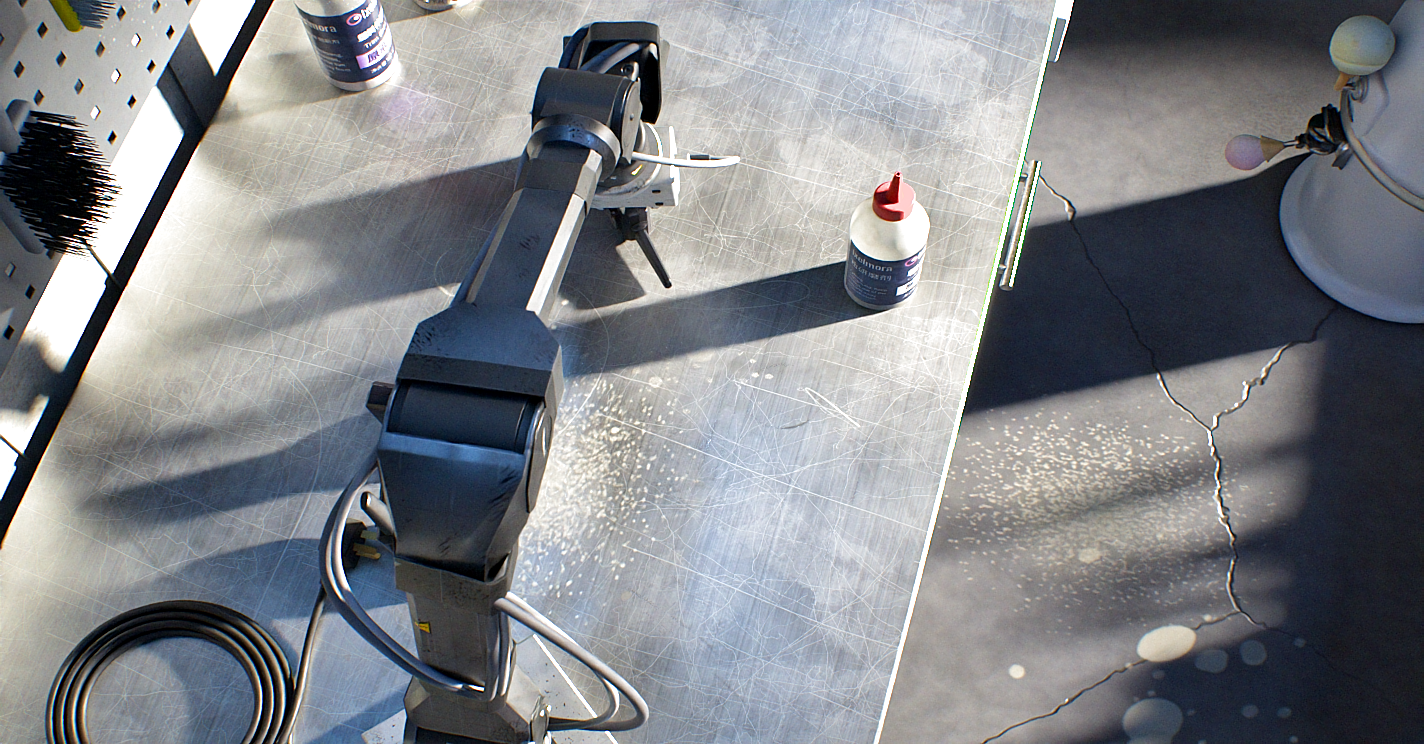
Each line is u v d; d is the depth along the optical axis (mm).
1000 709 2136
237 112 1501
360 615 999
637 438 1347
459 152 1476
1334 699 2130
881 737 2123
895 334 1385
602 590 1290
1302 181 2454
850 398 1360
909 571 1292
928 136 1474
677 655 1265
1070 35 2620
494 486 898
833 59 1514
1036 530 2246
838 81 1503
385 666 1265
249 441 1353
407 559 920
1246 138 2250
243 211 1453
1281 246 2439
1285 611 2186
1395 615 2179
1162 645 2168
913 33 1526
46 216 1122
